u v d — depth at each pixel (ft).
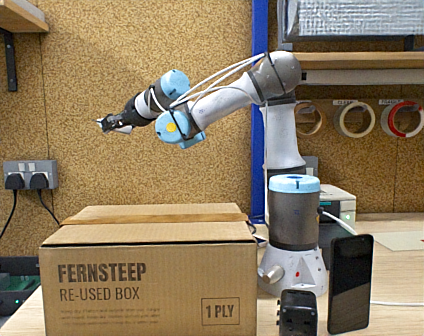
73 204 3.789
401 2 2.682
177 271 1.641
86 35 3.540
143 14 3.526
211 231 1.738
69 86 3.608
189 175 3.779
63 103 3.631
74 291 1.642
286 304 1.584
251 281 1.659
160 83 2.480
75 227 1.837
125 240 1.627
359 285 1.711
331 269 1.657
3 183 3.734
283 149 2.427
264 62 2.073
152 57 3.589
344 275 1.677
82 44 3.551
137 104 2.730
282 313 1.579
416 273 2.381
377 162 3.818
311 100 3.576
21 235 3.823
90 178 3.753
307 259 2.077
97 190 3.774
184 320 1.678
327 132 3.754
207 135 3.722
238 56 3.613
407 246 2.850
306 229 2.063
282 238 2.096
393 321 1.825
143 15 3.528
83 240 1.632
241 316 1.684
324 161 3.800
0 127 3.648
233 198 3.831
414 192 3.880
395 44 3.641
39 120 3.649
